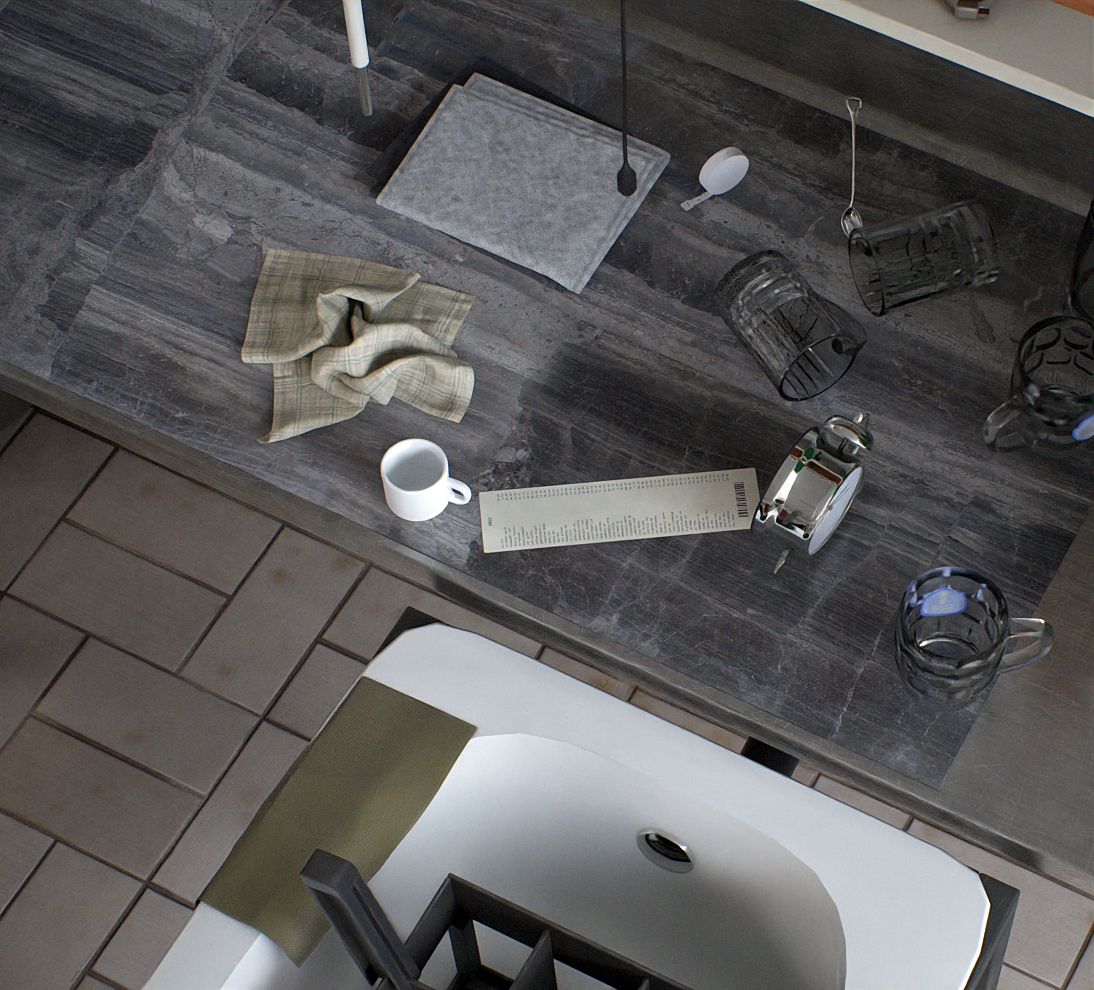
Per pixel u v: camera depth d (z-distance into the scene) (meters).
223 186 2.897
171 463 2.753
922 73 2.870
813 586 2.663
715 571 2.670
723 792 2.583
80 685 3.500
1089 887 2.536
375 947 2.437
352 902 2.383
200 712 3.484
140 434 2.740
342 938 2.455
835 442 2.749
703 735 3.481
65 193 2.888
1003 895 2.553
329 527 2.698
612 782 2.623
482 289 2.836
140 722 3.475
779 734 2.590
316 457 2.728
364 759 2.591
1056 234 2.886
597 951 2.513
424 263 2.851
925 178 2.921
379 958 2.450
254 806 3.418
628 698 3.508
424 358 2.745
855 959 2.501
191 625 3.547
